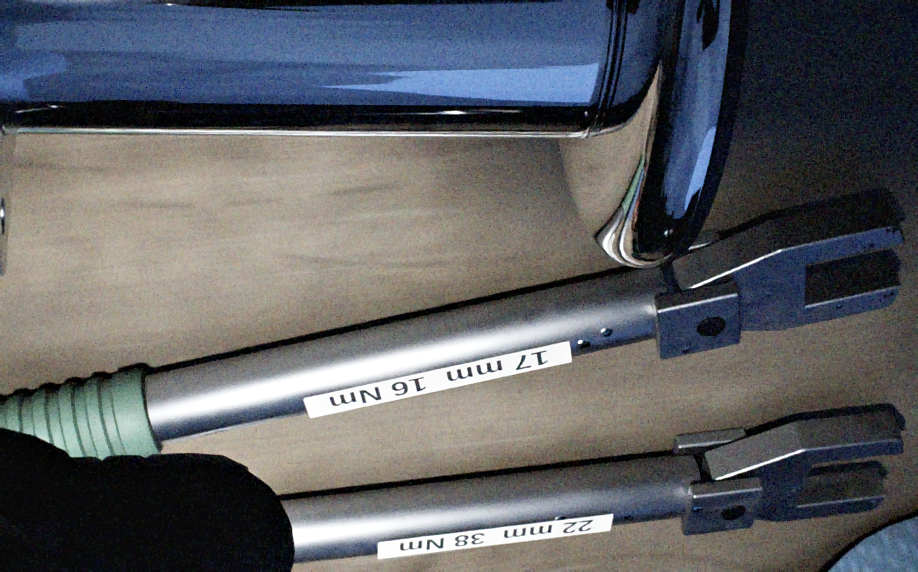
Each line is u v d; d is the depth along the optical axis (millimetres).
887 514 619
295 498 554
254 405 481
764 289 483
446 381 484
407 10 306
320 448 536
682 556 618
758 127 459
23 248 450
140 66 306
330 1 304
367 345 481
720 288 475
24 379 490
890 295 494
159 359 492
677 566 623
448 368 479
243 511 130
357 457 543
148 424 479
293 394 480
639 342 521
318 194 453
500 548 595
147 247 457
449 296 491
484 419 538
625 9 308
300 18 304
